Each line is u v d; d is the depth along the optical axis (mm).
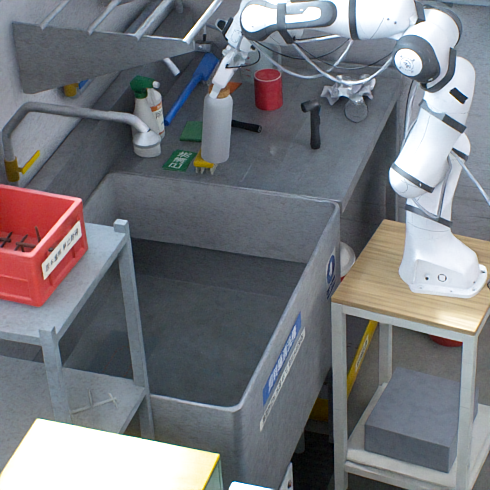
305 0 4055
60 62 3212
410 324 3382
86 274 2573
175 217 3739
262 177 3662
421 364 4300
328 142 3793
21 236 2665
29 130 3373
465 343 3336
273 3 3264
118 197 3762
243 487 2428
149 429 2978
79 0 3541
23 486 2165
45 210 2608
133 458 2205
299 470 3938
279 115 3927
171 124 3919
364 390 4213
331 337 3654
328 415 3941
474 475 3704
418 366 4293
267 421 3136
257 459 3099
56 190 3433
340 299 3436
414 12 3107
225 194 3639
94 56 3172
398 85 4043
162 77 4024
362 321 4362
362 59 4106
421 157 3220
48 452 2226
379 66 4080
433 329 3358
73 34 3155
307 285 3316
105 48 3149
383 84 4050
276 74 3930
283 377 3218
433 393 3812
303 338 3352
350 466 3759
